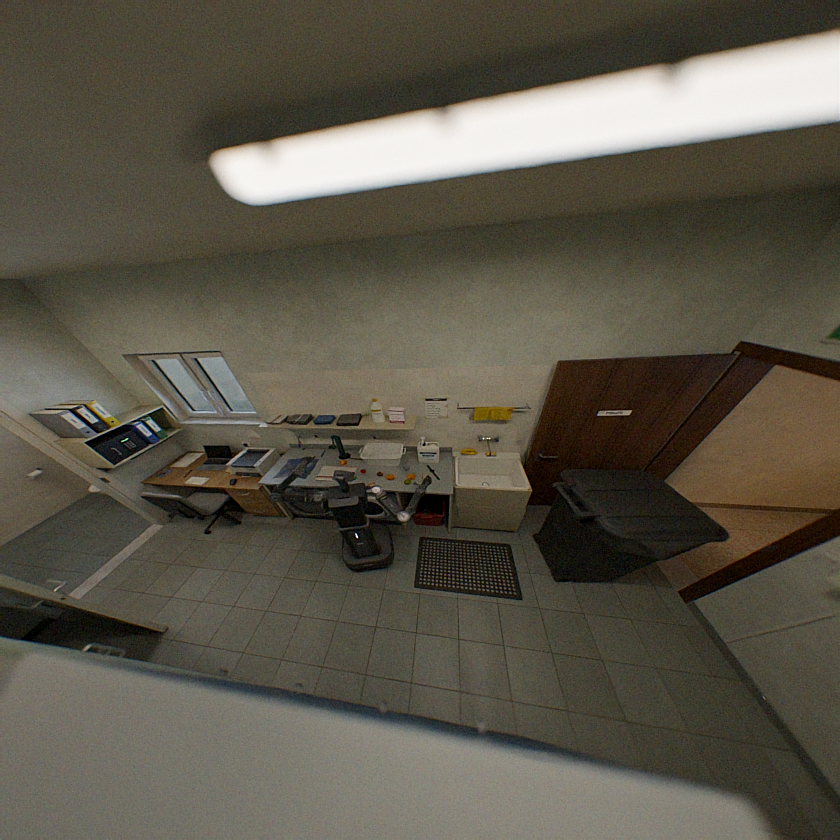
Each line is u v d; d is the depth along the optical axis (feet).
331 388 7.650
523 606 6.723
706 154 2.237
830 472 7.333
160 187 1.997
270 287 5.908
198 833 1.376
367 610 6.902
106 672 2.114
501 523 8.227
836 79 1.010
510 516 7.883
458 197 2.865
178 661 6.227
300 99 1.198
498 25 0.921
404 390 7.353
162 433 9.036
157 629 6.608
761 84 1.035
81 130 1.284
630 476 6.047
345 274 5.519
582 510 5.695
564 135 1.207
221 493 9.547
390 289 5.603
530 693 5.324
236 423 9.169
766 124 1.797
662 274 4.812
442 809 1.423
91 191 1.967
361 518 6.159
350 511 5.900
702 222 4.279
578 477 6.124
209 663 6.149
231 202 2.442
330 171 1.392
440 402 7.467
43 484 10.733
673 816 1.378
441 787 1.496
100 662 2.527
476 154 1.300
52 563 8.904
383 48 0.973
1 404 6.329
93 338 7.556
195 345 7.252
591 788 1.475
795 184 3.526
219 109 1.219
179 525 9.989
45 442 7.051
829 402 6.005
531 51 1.041
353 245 5.144
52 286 6.606
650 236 4.479
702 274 4.735
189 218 2.819
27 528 10.340
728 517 8.560
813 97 1.060
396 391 7.413
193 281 6.047
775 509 8.592
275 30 0.873
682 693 5.170
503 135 1.217
